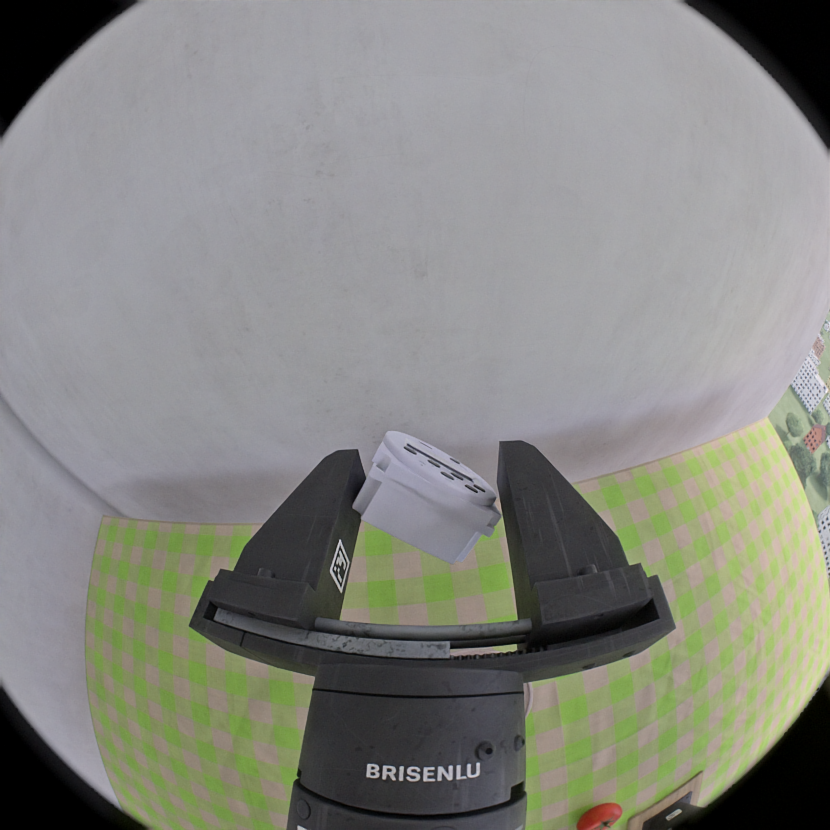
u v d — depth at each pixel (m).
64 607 0.270
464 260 0.262
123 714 0.141
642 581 0.061
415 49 0.111
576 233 0.241
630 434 0.551
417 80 0.134
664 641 0.227
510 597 0.316
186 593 0.321
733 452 0.380
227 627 0.068
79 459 0.402
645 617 0.060
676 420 0.547
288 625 0.071
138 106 0.081
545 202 0.219
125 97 0.064
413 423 0.431
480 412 0.431
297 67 0.111
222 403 0.356
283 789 0.137
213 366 0.311
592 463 0.619
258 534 0.103
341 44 0.101
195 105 0.109
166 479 0.480
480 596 0.321
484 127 0.167
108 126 0.077
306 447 0.445
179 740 0.152
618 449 0.592
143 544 0.366
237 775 0.137
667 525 0.333
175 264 0.213
